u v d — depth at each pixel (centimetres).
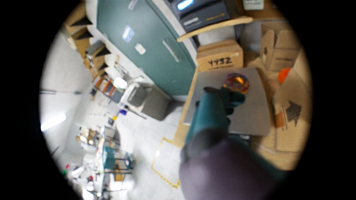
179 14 17.9
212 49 33.7
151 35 50.4
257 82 18.0
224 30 30.1
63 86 67.8
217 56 30.3
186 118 29.2
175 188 67.0
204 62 36.6
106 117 383.1
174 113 157.1
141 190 79.9
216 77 31.1
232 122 18.7
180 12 16.9
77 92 166.1
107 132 258.8
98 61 82.0
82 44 44.9
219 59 31.3
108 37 53.3
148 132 169.0
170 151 113.7
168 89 135.7
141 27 43.2
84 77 178.9
